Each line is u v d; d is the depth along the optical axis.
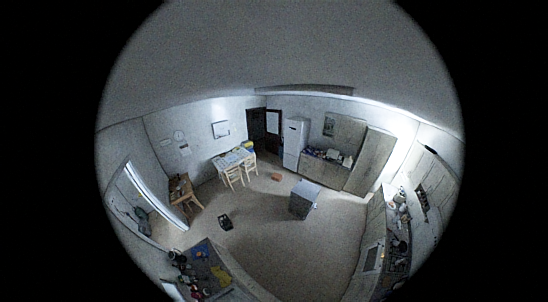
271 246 1.433
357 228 1.530
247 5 0.055
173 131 1.748
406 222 0.649
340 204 2.227
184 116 1.887
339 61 0.237
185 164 2.194
